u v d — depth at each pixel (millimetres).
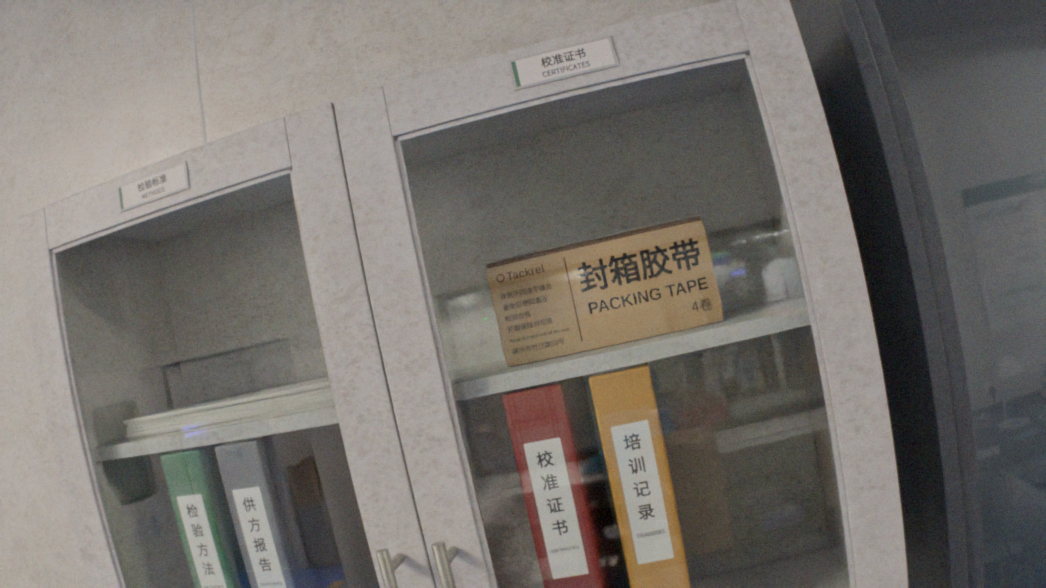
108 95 1054
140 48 1045
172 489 727
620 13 921
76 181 1062
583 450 728
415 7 967
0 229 1094
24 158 1086
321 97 988
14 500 1088
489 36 949
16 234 1086
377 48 975
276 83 1000
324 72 988
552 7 936
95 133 1057
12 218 1089
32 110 1085
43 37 1085
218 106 1016
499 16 947
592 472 767
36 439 1076
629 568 648
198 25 1026
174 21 1034
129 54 1048
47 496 1073
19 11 1100
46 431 1072
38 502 1077
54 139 1073
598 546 682
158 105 1035
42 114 1080
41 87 1082
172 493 727
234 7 1015
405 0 970
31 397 1078
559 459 659
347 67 982
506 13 946
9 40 1102
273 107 1001
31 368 1078
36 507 1078
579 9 930
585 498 661
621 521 649
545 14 937
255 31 1008
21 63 1094
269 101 1002
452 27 958
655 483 644
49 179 1074
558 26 934
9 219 1090
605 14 924
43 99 1081
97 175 1054
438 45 961
